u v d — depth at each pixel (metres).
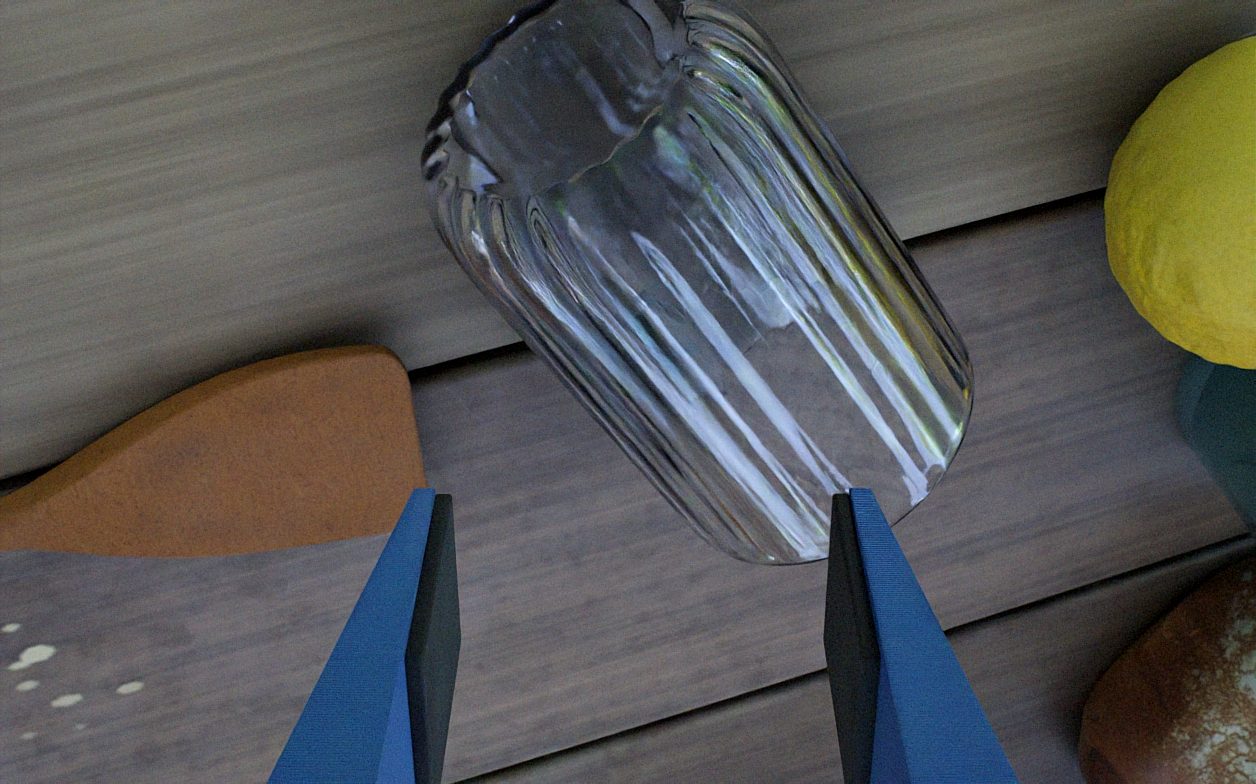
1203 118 0.327
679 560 0.406
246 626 0.375
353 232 0.321
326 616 0.381
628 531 0.394
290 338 0.332
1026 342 0.397
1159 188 0.331
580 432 0.371
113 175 0.299
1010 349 0.397
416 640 0.180
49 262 0.305
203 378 0.331
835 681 0.202
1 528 0.326
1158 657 0.473
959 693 0.170
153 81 0.290
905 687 0.171
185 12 0.284
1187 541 0.466
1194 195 0.325
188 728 0.389
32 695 0.368
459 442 0.362
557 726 0.429
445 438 0.360
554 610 0.403
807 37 0.326
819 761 0.474
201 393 0.326
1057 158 0.365
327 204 0.316
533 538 0.386
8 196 0.295
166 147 0.299
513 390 0.357
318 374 0.329
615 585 0.404
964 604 0.451
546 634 0.407
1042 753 0.509
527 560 0.390
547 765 0.439
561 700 0.424
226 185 0.307
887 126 0.346
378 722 0.166
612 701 0.430
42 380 0.320
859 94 0.338
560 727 0.430
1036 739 0.503
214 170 0.304
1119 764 0.477
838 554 0.199
